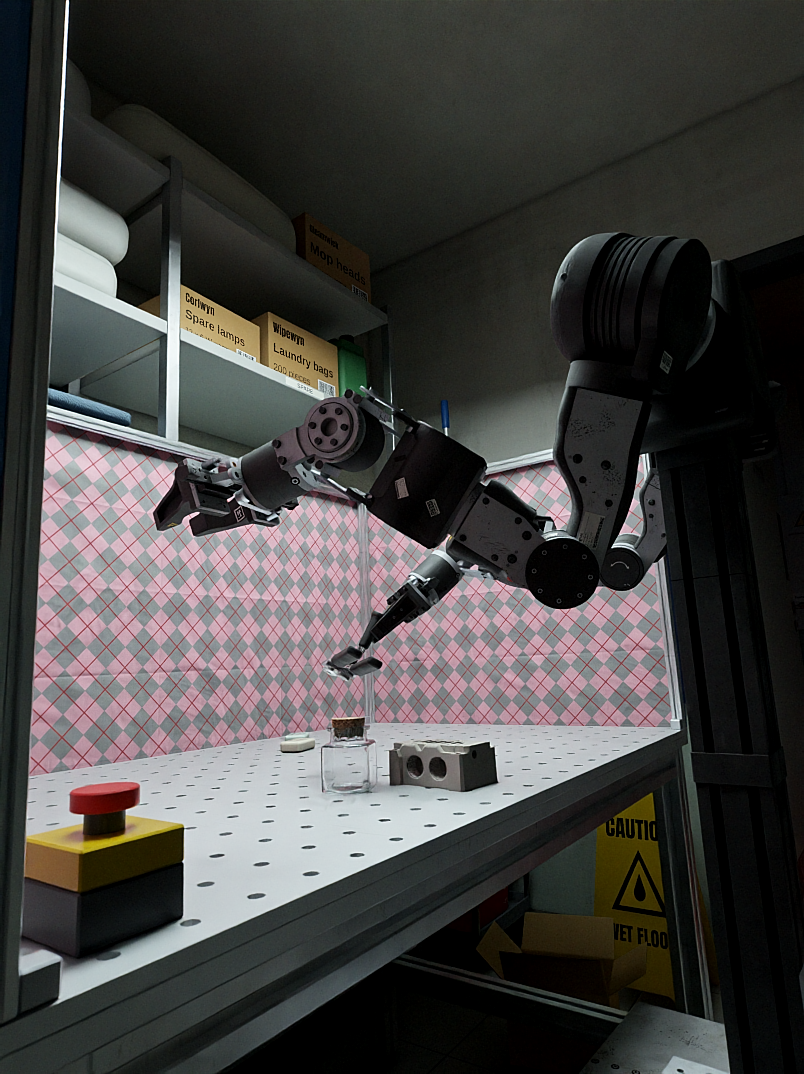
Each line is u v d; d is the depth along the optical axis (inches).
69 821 27.37
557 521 58.36
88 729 44.19
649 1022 30.54
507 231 101.54
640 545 32.38
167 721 49.05
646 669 52.53
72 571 44.83
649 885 69.49
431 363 106.83
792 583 144.20
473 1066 58.99
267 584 59.03
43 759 41.62
